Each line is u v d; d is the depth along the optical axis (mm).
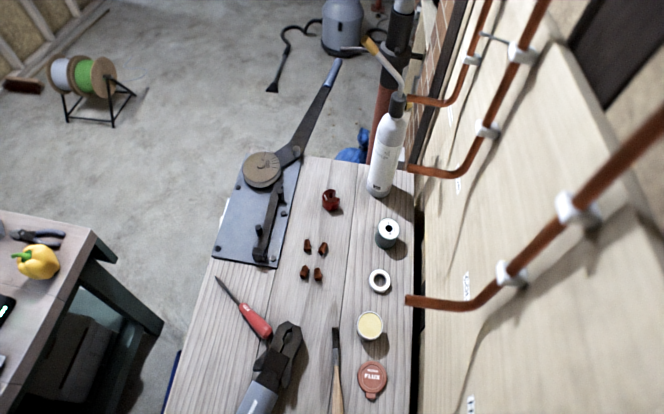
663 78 218
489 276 443
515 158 406
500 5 486
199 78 2513
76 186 1933
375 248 893
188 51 2713
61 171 1991
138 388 1373
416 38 1820
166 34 2863
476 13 602
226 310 788
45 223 884
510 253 391
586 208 237
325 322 785
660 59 222
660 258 191
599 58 280
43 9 2658
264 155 989
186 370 709
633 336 198
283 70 2588
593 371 226
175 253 1733
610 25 269
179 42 2790
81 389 1097
